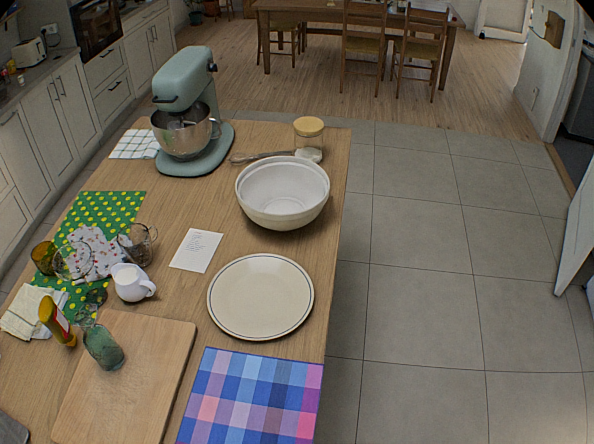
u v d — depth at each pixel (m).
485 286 2.120
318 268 1.056
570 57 2.571
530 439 1.499
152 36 3.407
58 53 2.398
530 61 3.411
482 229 2.430
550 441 1.472
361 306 2.047
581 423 1.500
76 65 2.489
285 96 3.636
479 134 3.226
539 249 2.306
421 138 3.149
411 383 1.746
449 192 2.678
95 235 1.135
